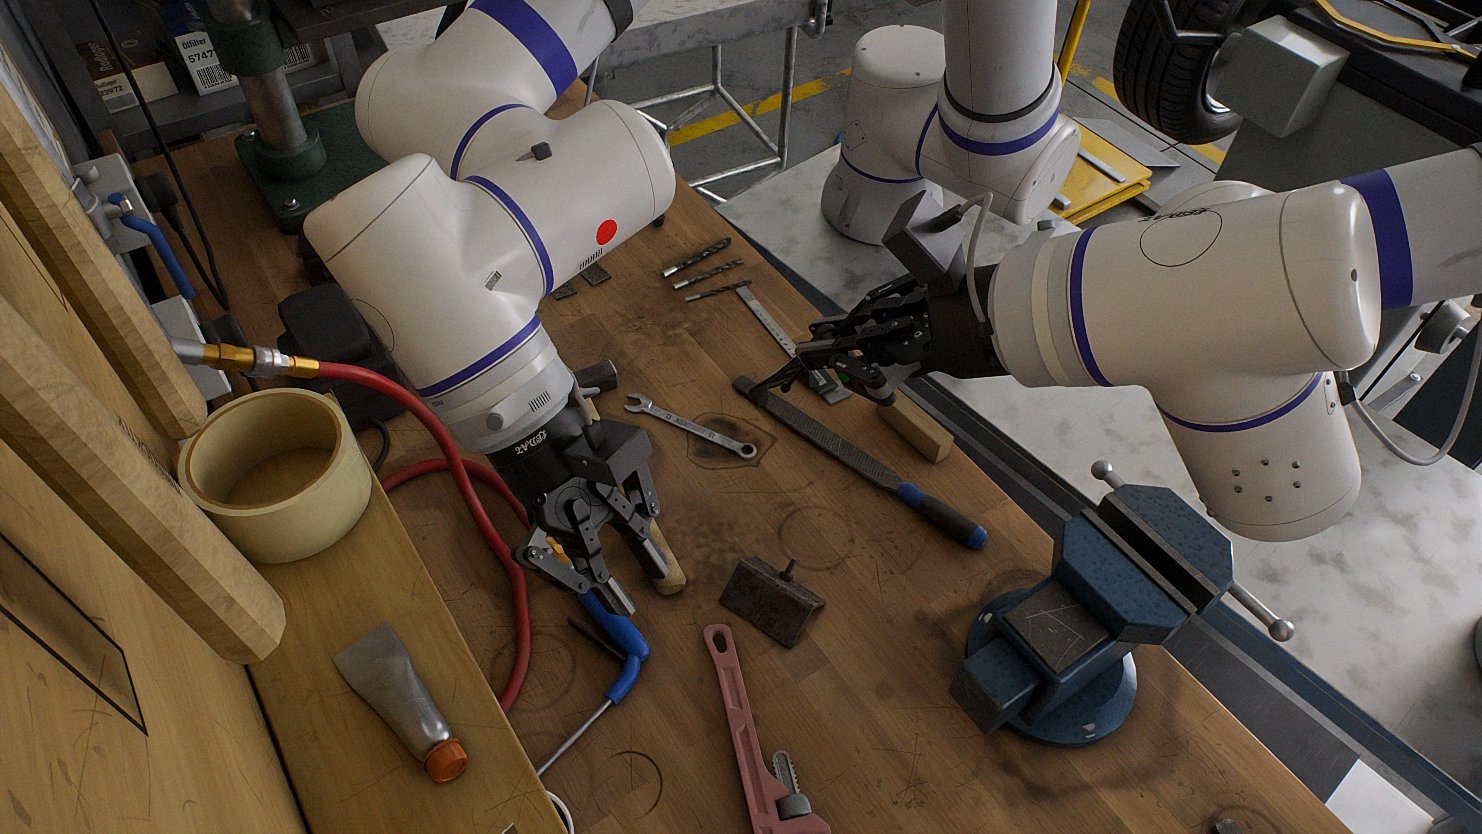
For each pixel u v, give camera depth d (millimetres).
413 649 498
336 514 526
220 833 309
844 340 699
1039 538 1040
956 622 972
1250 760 890
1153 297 525
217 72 1491
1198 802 863
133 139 1438
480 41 741
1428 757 1016
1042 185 1316
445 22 1718
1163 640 812
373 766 459
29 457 210
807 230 1545
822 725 899
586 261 704
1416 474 1261
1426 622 1120
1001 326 589
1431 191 617
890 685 926
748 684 923
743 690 899
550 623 958
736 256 1323
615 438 653
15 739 201
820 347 716
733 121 3105
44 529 287
